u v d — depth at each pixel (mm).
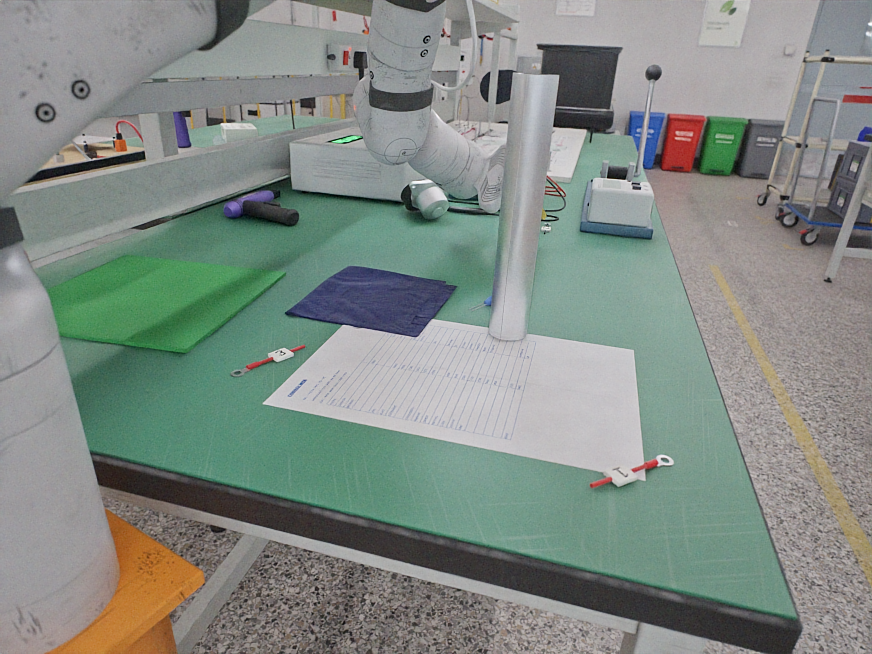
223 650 1119
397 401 478
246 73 1003
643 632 372
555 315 657
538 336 604
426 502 372
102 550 348
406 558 359
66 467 310
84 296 635
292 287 698
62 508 311
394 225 973
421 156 708
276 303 652
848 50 6067
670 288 755
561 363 552
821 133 6426
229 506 383
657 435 451
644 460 422
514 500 377
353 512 361
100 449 405
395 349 562
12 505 288
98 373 497
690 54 6451
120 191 792
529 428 451
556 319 647
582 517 366
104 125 2114
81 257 760
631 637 397
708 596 315
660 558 338
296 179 1140
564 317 653
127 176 800
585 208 1073
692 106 6649
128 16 250
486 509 368
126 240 834
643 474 407
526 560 336
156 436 421
